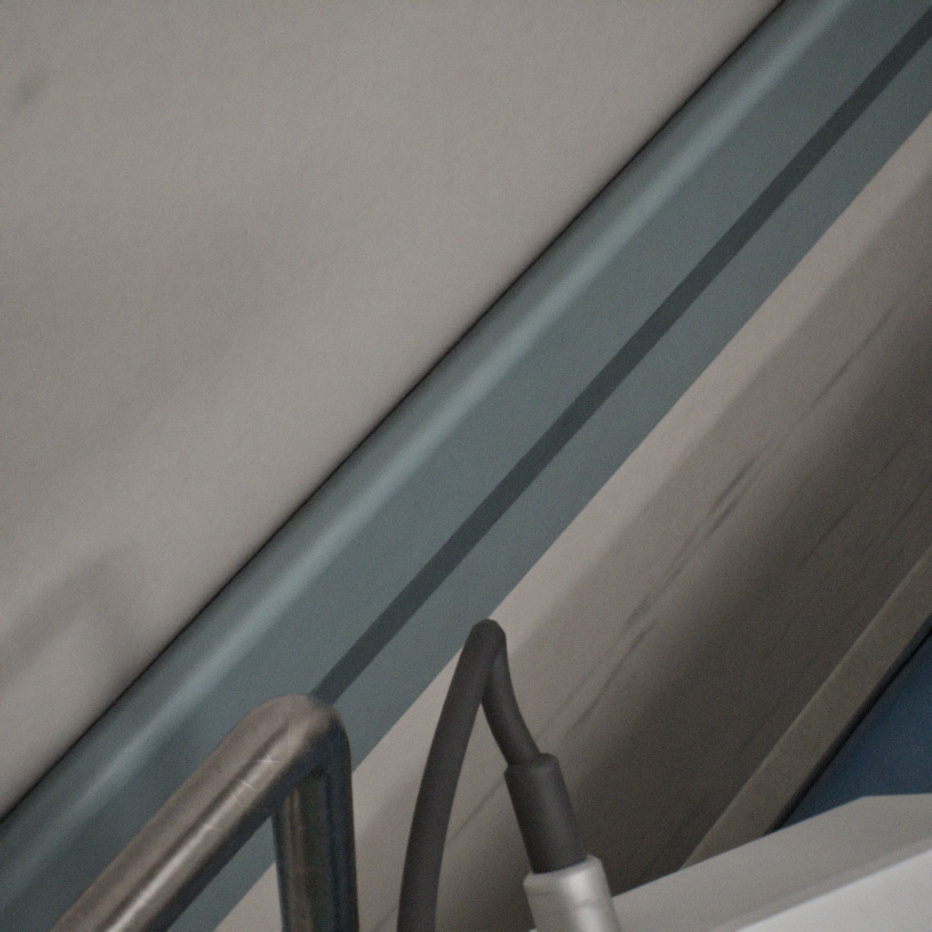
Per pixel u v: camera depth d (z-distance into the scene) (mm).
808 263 1221
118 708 834
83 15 645
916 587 1117
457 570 973
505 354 919
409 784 1114
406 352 899
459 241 891
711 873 397
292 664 888
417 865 342
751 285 1094
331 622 898
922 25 1112
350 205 812
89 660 815
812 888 366
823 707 1082
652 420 1074
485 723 1158
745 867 394
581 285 941
